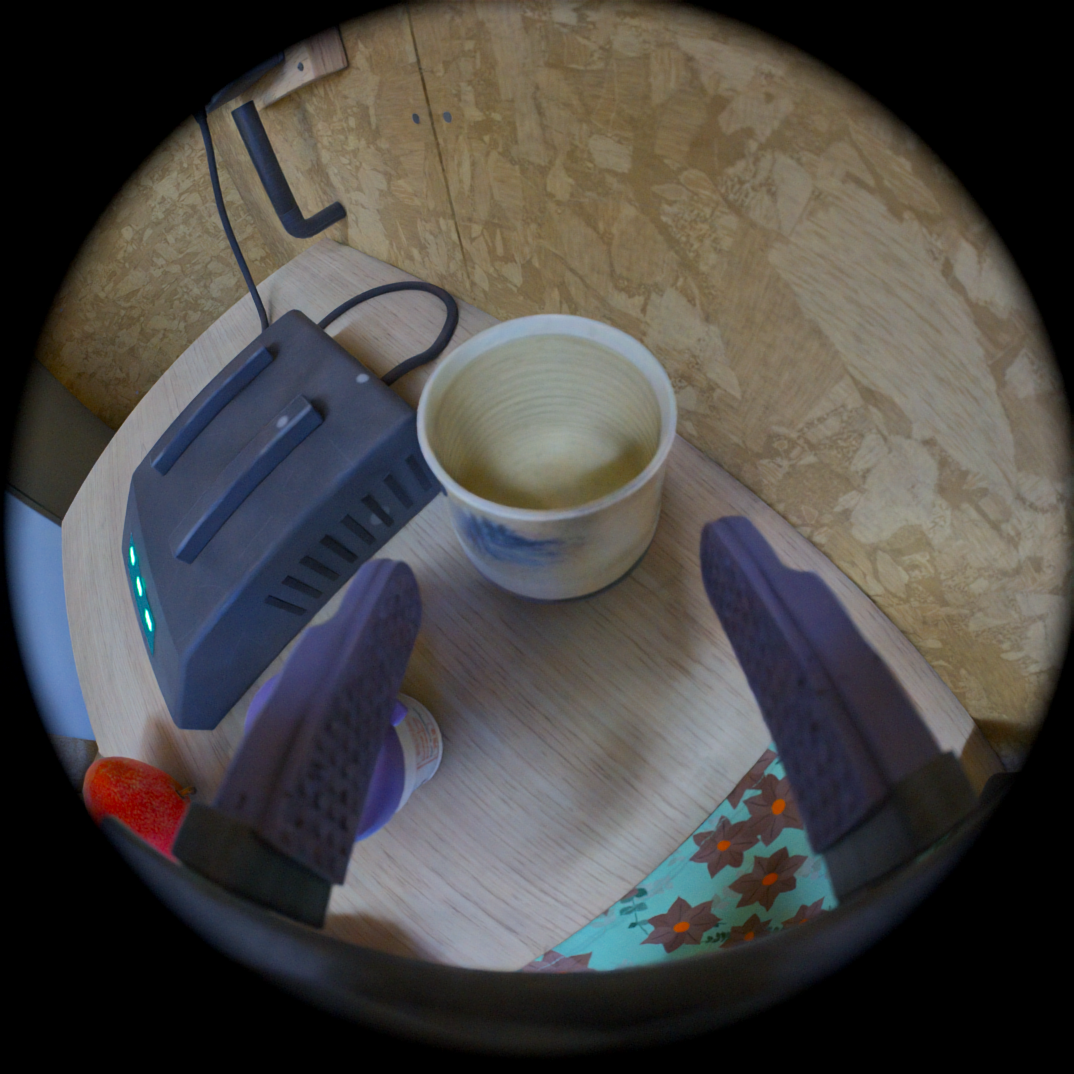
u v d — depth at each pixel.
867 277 0.079
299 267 0.322
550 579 0.135
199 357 0.286
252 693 0.170
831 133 0.051
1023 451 0.061
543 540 0.111
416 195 0.199
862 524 0.148
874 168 0.050
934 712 0.137
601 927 0.119
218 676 0.140
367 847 0.139
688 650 0.168
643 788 0.147
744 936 0.106
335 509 0.147
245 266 0.260
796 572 0.066
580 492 0.189
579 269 0.171
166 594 0.127
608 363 0.135
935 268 0.057
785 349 0.124
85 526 0.227
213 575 0.129
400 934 0.119
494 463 0.191
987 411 0.068
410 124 0.143
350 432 0.148
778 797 0.137
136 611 0.151
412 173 0.181
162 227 0.374
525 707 0.164
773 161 0.072
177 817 0.115
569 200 0.139
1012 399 0.057
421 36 0.081
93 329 0.370
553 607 0.180
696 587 0.178
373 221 0.259
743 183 0.085
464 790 0.151
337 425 0.150
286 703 0.054
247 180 0.372
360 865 0.135
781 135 0.062
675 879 0.127
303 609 0.167
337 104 0.148
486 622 0.179
